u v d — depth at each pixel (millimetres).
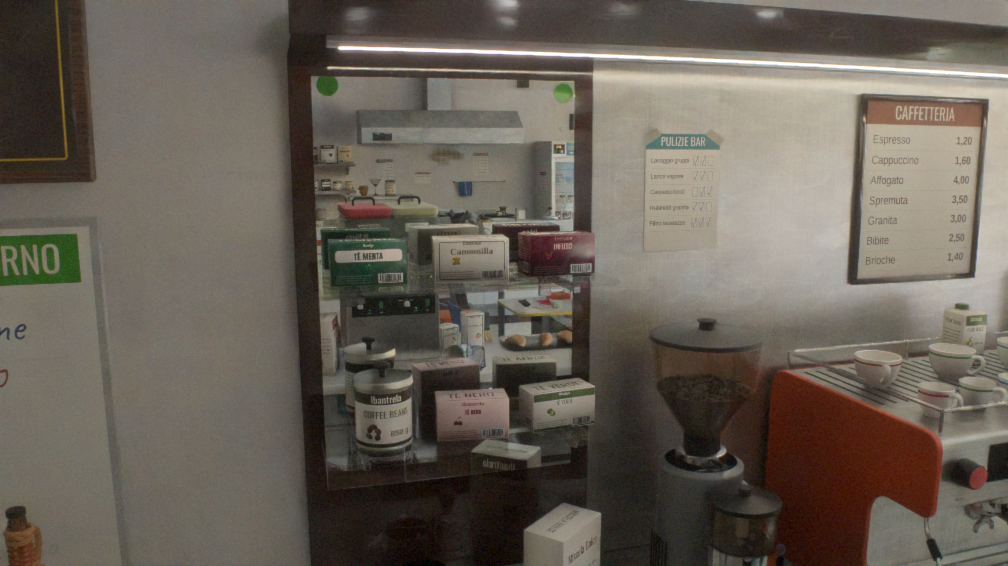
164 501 1467
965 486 1307
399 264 1358
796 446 1675
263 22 1386
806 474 1645
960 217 1848
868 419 1458
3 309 1320
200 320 1436
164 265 1404
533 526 1442
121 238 1377
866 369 1596
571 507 1520
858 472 1490
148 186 1376
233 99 1392
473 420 1430
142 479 1450
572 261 1457
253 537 1525
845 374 1553
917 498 1345
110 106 1339
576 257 1458
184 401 1450
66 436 1381
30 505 1381
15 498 1372
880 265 1803
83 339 1364
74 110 1294
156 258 1398
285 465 1521
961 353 1629
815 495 1618
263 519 1525
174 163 1382
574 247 1454
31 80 1269
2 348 1329
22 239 1312
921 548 1575
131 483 1446
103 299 1366
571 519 1469
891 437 1402
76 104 1294
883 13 1731
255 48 1389
